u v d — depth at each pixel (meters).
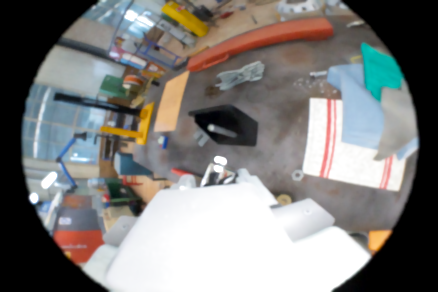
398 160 0.094
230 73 0.398
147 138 0.795
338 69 0.191
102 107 0.586
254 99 0.354
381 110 0.127
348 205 0.164
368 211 0.125
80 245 0.769
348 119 0.190
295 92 0.281
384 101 0.119
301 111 0.268
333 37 0.193
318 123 0.237
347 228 0.145
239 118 0.255
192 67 0.520
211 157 0.419
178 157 0.532
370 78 0.133
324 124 0.228
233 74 0.392
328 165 0.212
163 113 0.694
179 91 0.626
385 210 0.093
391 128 0.111
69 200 1.769
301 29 0.217
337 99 0.212
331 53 0.209
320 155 0.227
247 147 0.347
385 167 0.120
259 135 0.330
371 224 0.106
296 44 0.276
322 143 0.228
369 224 0.110
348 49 0.171
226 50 0.391
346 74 0.176
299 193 0.243
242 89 0.385
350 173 0.177
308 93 0.259
